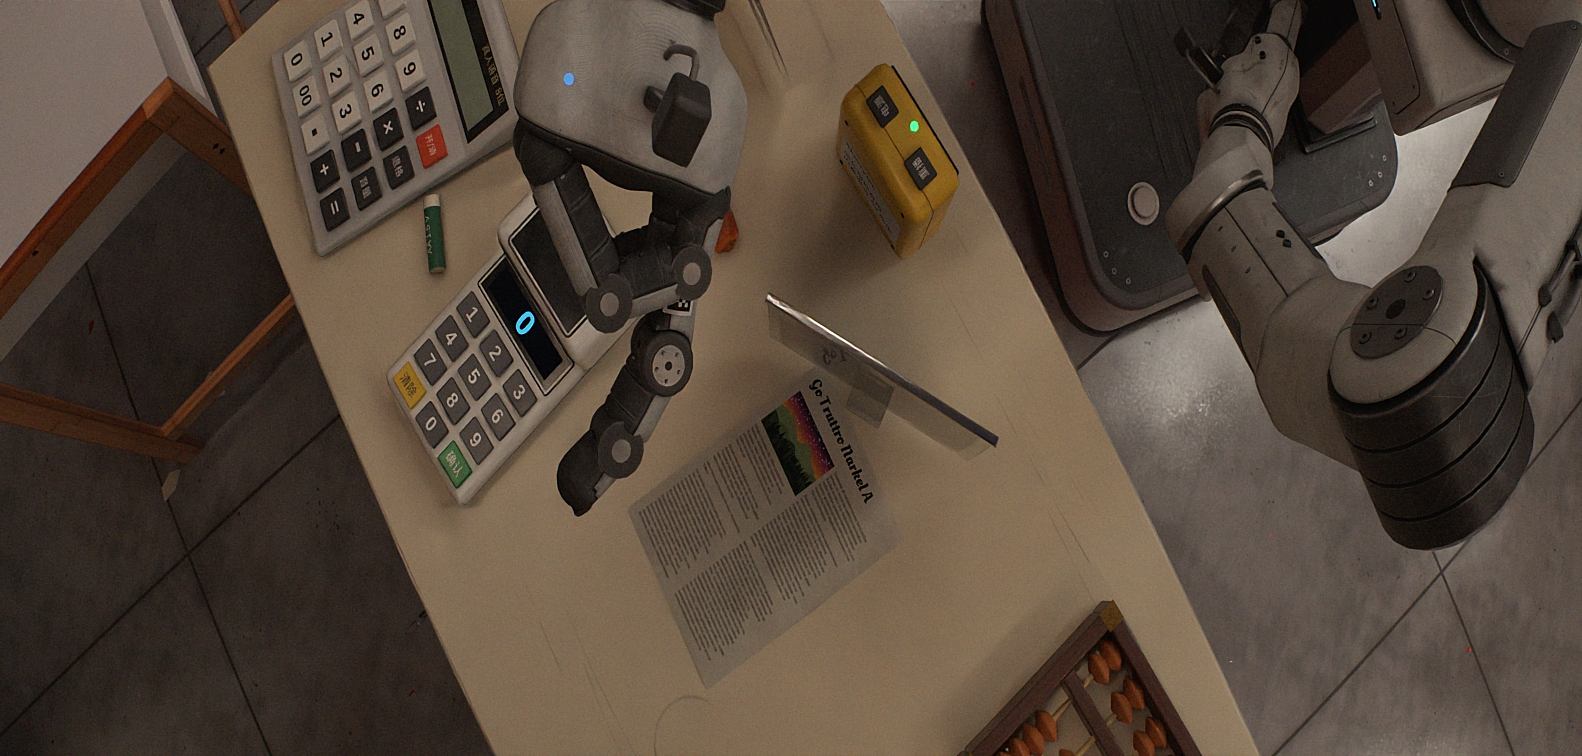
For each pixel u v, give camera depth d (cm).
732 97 56.7
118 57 115.5
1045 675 88.4
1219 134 93.3
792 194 95.6
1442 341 52.2
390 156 93.7
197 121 122.1
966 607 92.1
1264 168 91.3
